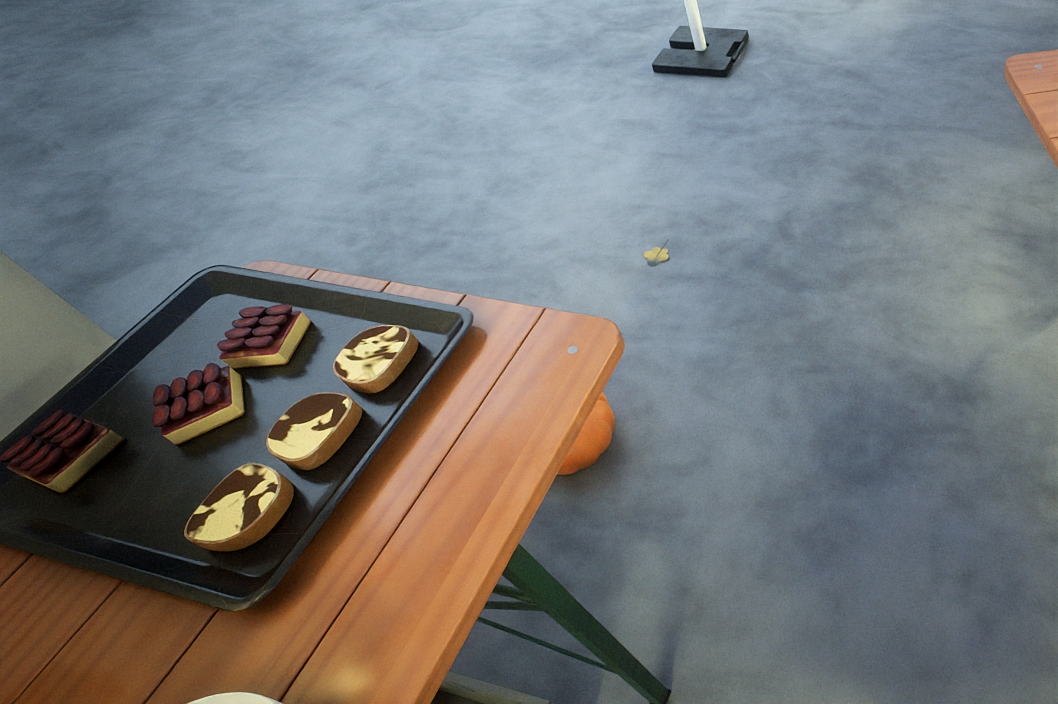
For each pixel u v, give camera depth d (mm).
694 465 1589
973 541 1444
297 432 781
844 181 2238
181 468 786
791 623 1354
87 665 651
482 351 880
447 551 708
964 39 2796
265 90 2777
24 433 806
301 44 3032
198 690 632
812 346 1801
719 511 1513
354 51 2957
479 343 889
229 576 697
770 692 1276
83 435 778
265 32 3123
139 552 717
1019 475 1537
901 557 1429
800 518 1494
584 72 2758
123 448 807
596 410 1562
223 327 926
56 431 782
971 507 1493
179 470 784
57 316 1001
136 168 2472
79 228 2254
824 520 1489
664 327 1866
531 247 2098
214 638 662
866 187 2213
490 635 1364
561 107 2599
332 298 934
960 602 1365
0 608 690
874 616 1355
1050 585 1379
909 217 2111
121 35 3167
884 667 1295
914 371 1735
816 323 1851
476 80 2755
